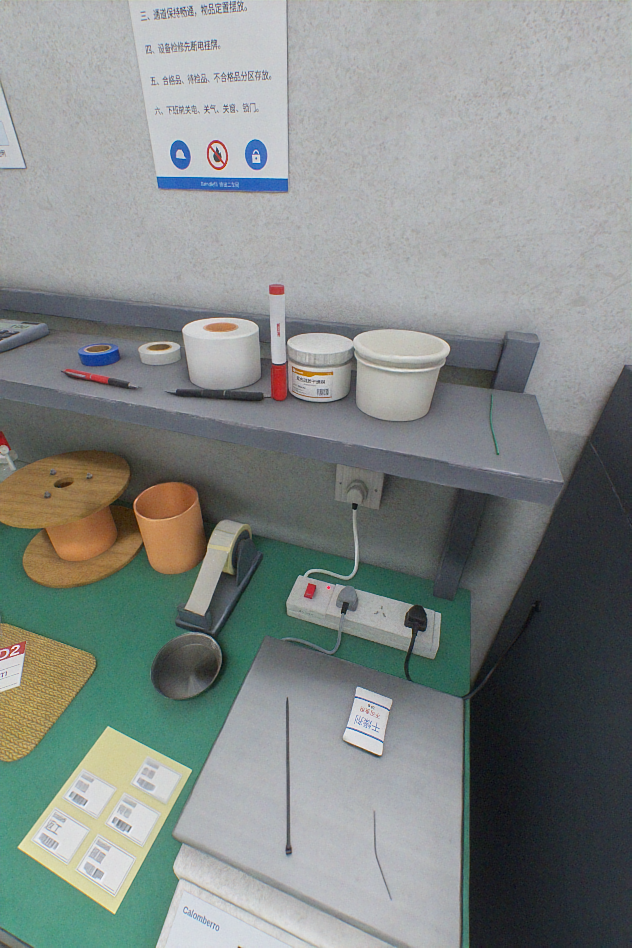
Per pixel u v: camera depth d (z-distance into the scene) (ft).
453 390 1.808
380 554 2.819
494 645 2.743
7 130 2.057
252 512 3.004
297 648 1.979
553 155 1.479
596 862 1.198
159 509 2.893
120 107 1.846
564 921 1.298
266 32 1.543
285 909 1.315
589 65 1.338
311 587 2.494
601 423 1.770
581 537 1.740
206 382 1.738
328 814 1.450
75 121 1.939
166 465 3.028
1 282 2.601
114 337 2.549
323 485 2.651
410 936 1.215
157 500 2.849
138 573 2.768
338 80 1.557
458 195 1.628
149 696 2.096
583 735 1.408
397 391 1.464
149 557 2.762
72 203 2.164
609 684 1.314
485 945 1.883
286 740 1.640
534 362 1.865
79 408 1.741
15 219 2.325
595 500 1.678
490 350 1.784
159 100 1.775
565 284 1.672
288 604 2.435
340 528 2.808
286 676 1.863
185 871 1.386
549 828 1.512
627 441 1.514
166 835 1.644
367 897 1.280
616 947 1.047
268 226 1.916
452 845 1.388
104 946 1.399
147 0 1.605
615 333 1.707
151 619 2.473
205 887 1.362
